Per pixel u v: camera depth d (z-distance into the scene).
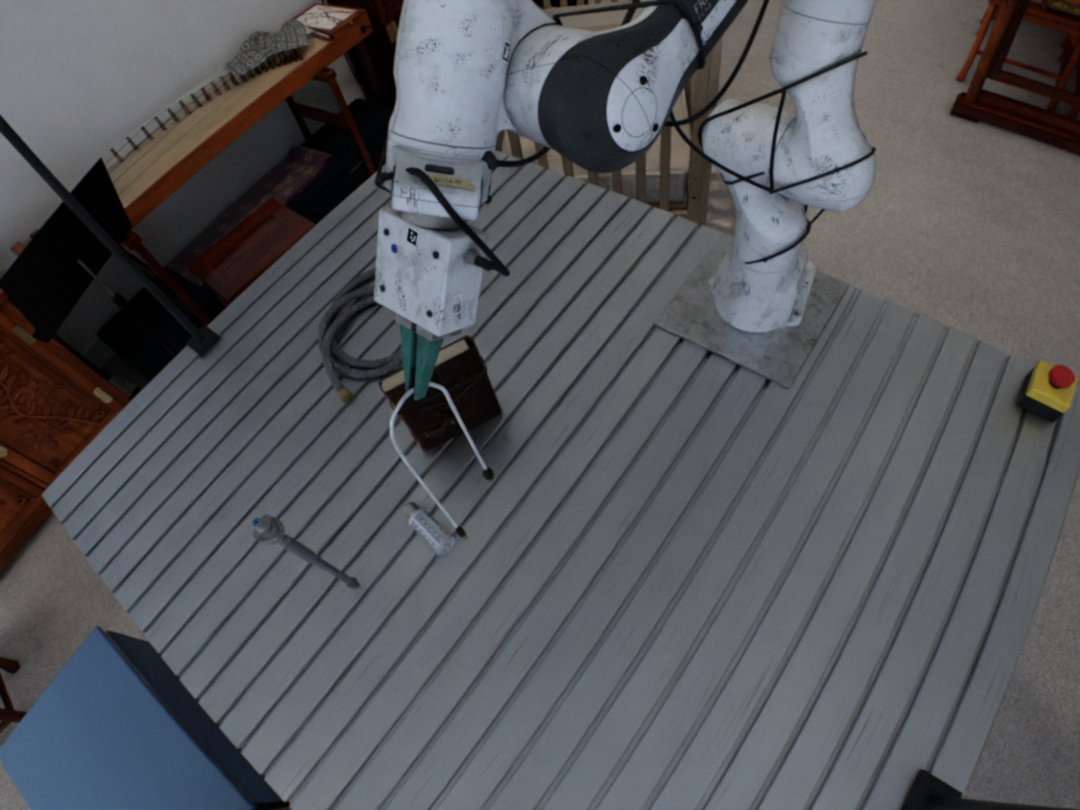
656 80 0.413
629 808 0.745
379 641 0.904
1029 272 2.016
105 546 1.060
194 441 1.151
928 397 0.971
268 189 2.602
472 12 0.397
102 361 2.452
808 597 0.845
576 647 0.860
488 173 0.475
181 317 1.202
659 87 0.417
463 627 0.898
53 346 1.839
